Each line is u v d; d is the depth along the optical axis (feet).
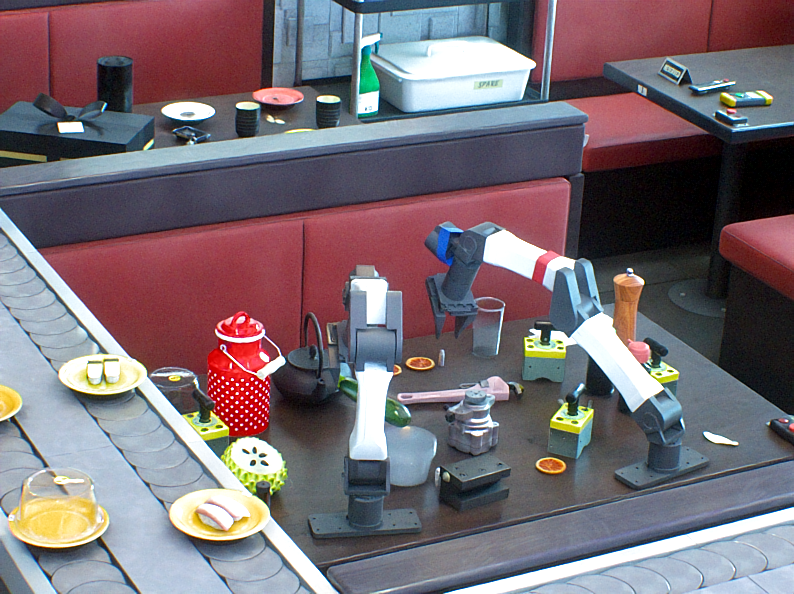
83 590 9.109
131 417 10.728
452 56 21.539
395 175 15.163
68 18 19.701
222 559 9.447
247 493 9.843
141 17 20.077
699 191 22.719
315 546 11.576
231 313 14.782
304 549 11.537
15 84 19.678
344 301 12.099
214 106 18.865
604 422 13.273
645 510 10.003
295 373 13.106
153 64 20.341
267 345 15.047
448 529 11.853
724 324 19.720
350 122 18.659
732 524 10.026
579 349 14.315
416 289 15.524
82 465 10.174
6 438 10.413
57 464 10.166
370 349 11.162
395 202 15.214
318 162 14.785
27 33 19.534
